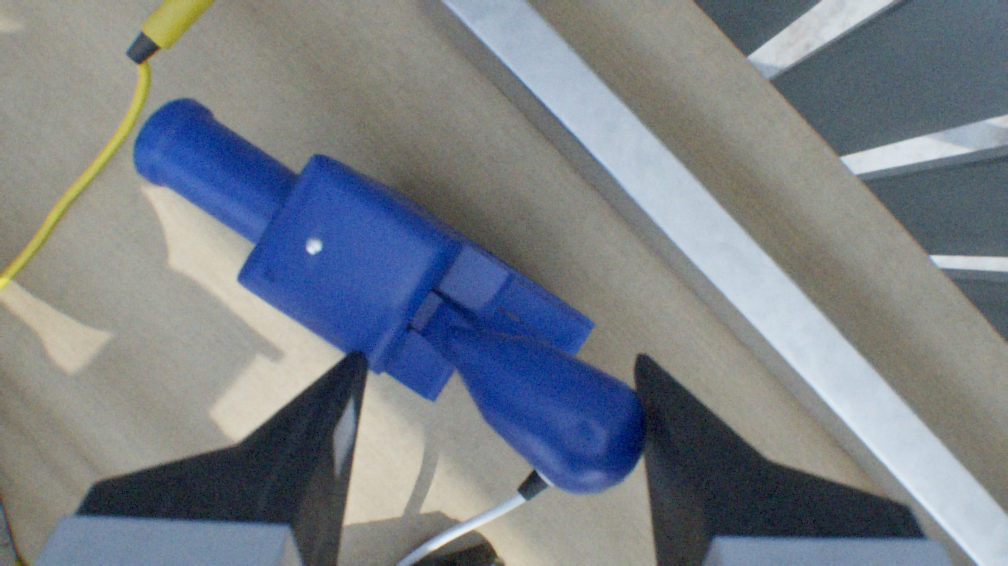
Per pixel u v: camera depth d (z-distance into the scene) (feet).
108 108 0.821
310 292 0.500
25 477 0.855
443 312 0.509
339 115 0.818
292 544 0.331
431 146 0.820
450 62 0.812
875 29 1.268
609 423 0.438
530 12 0.676
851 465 0.841
